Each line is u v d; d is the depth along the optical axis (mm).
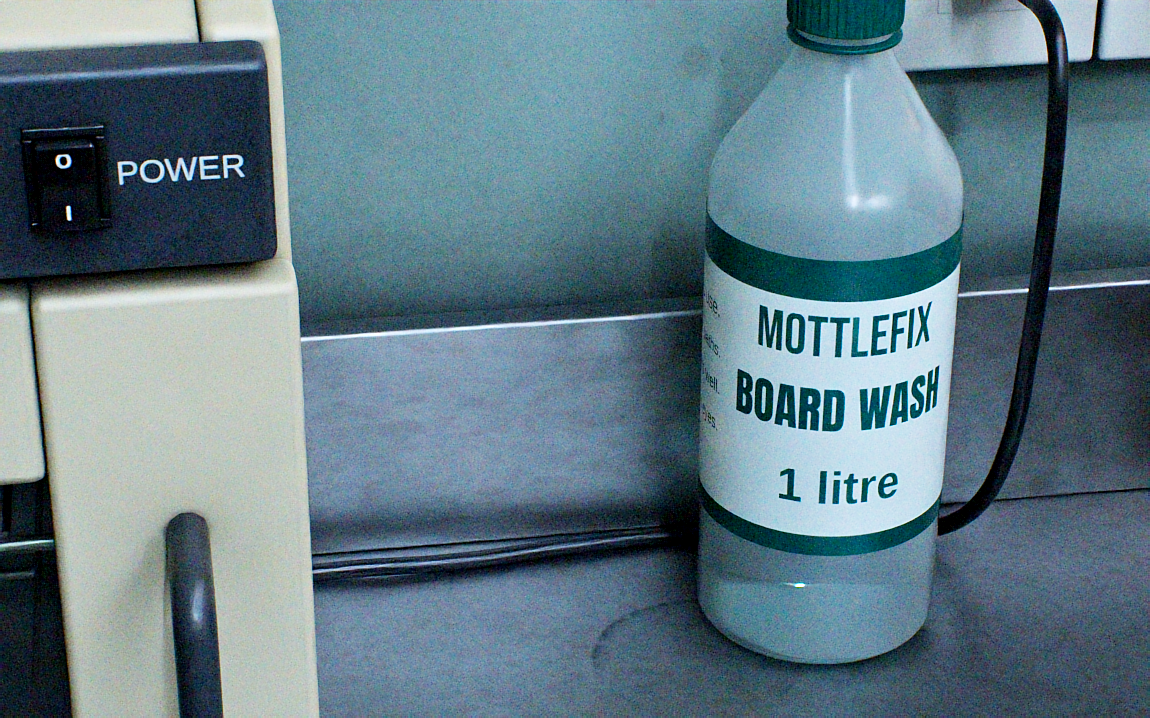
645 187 915
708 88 902
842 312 804
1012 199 943
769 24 895
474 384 910
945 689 859
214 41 554
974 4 871
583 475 935
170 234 555
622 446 932
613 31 886
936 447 850
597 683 860
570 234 918
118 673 601
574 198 912
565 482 935
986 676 866
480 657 873
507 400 915
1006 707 850
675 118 905
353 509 925
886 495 839
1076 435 964
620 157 908
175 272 568
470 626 890
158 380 568
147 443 575
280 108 565
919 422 835
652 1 883
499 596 908
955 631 891
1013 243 952
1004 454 882
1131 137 940
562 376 915
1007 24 877
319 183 893
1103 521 960
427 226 907
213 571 593
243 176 552
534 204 910
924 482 850
